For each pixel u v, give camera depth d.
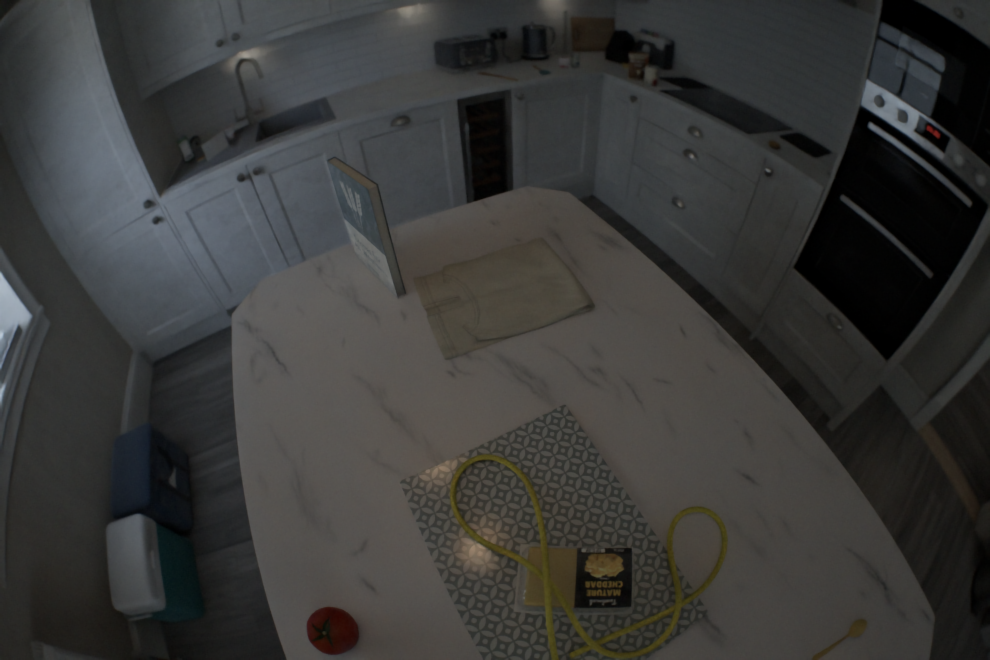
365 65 1.938
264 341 0.729
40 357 0.876
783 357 1.653
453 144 1.930
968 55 0.296
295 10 1.310
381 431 0.596
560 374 0.651
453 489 0.517
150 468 1.128
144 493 1.042
